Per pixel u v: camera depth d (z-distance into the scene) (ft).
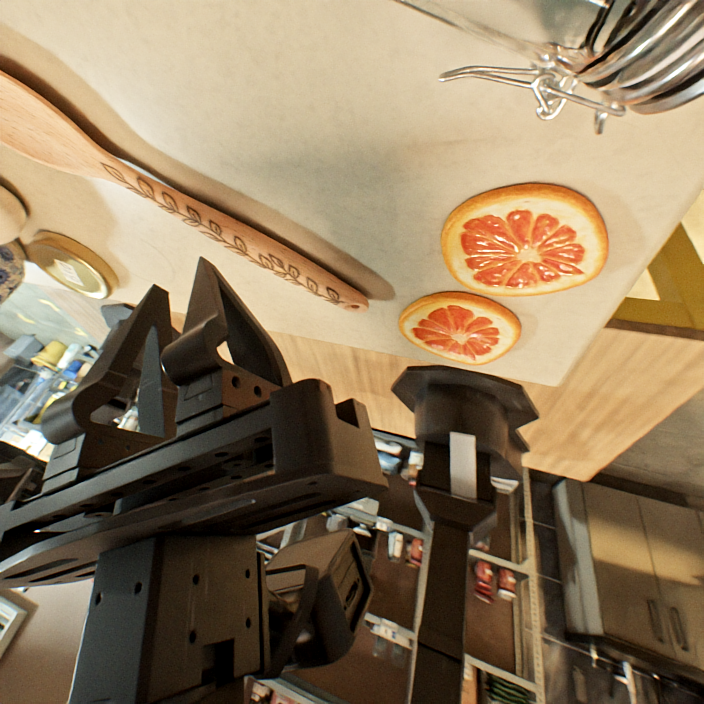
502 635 7.680
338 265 0.777
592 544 7.038
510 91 0.444
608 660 7.233
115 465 0.415
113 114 0.661
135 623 0.314
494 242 0.594
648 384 1.404
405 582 8.466
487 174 0.529
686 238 1.477
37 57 0.620
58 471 0.437
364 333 0.941
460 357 0.848
